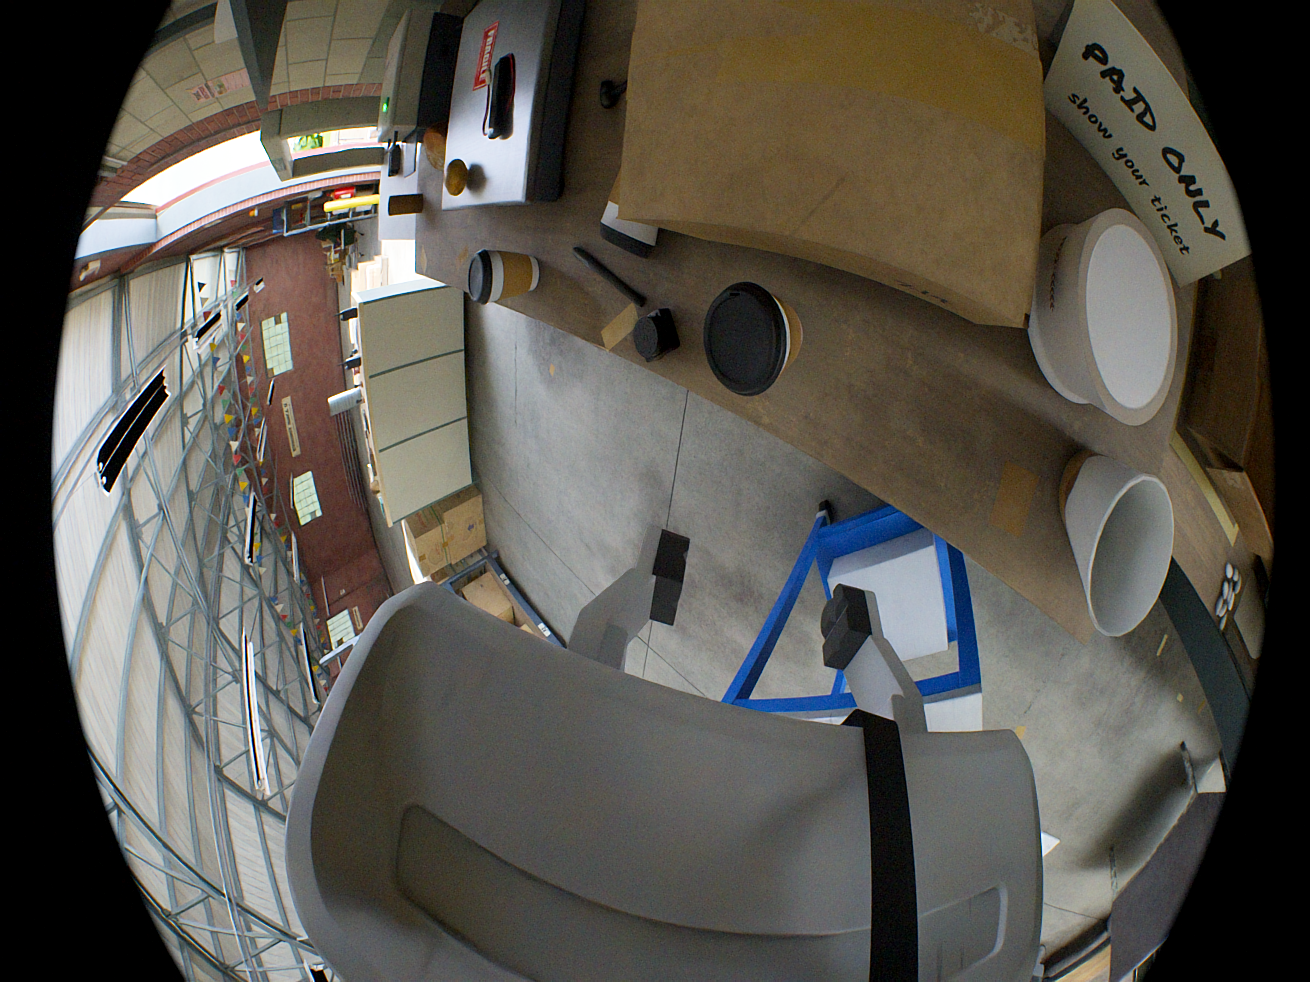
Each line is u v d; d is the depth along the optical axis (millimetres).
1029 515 205
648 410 1575
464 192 478
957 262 122
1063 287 107
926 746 65
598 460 1862
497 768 54
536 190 405
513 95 355
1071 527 147
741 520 1417
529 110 345
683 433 1490
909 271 140
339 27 447
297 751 5964
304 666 9458
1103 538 136
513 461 2460
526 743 58
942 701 317
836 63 125
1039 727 717
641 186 220
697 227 234
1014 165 86
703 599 1645
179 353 2401
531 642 73
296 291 10035
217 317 2859
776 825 54
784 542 1319
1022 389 192
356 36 553
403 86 462
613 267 427
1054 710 670
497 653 68
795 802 57
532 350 2009
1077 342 100
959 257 121
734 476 1389
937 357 239
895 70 108
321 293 11309
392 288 1977
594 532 2037
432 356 2209
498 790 51
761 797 58
